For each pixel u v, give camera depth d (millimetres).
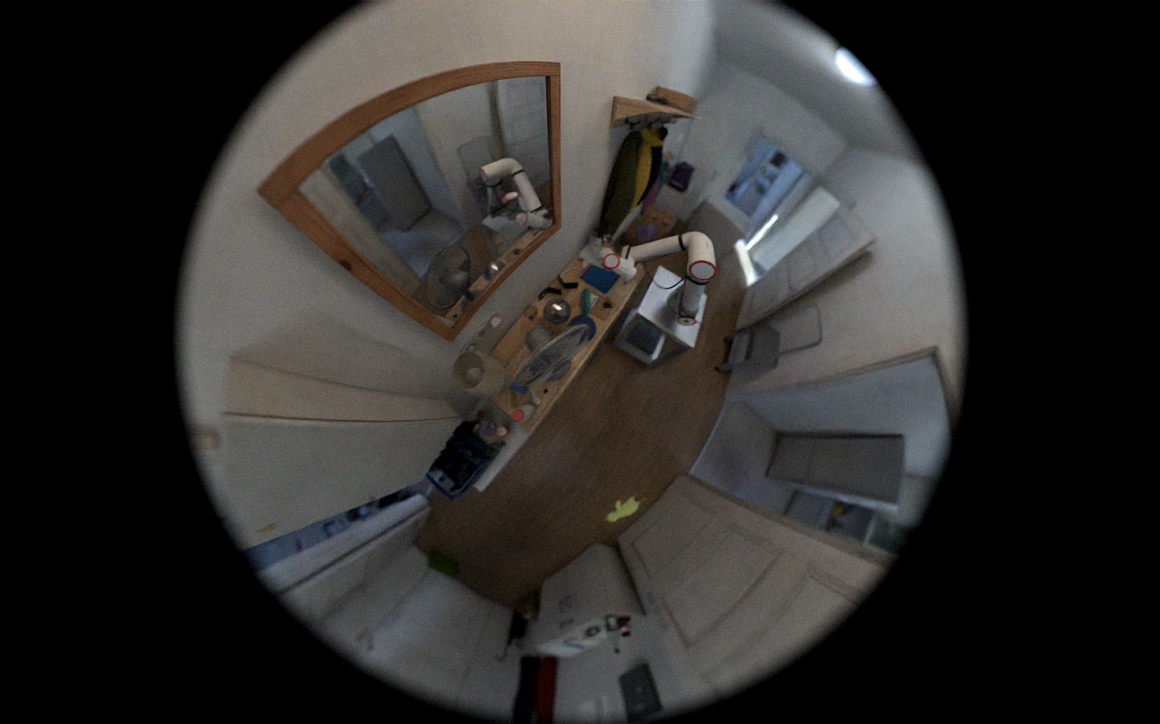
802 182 861
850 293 411
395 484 436
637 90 386
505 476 1518
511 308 974
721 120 853
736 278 2318
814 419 871
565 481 1528
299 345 133
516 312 1048
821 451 720
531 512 1397
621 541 1181
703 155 1447
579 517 1392
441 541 1112
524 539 1265
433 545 1060
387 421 354
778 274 1427
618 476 1546
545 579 1035
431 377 669
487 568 1038
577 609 465
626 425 1708
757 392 1267
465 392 1018
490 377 680
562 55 142
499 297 822
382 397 408
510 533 1283
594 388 1814
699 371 1873
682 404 1766
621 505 1436
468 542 1171
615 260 882
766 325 1315
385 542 492
